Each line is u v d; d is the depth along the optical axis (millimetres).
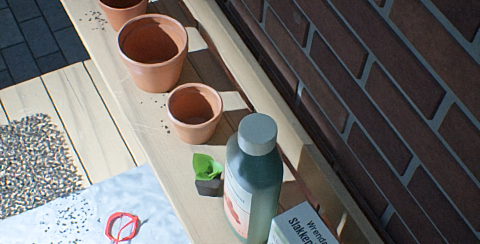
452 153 686
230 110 1138
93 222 1461
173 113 1067
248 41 1087
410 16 649
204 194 1044
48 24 2912
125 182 1516
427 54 649
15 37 2860
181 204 1040
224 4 1128
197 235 1013
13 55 2808
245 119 813
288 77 993
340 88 851
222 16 1053
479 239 705
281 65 999
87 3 1260
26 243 1431
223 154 1091
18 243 1431
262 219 929
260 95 1007
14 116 1604
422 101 688
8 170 1512
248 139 798
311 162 927
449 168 694
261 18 1000
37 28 2890
